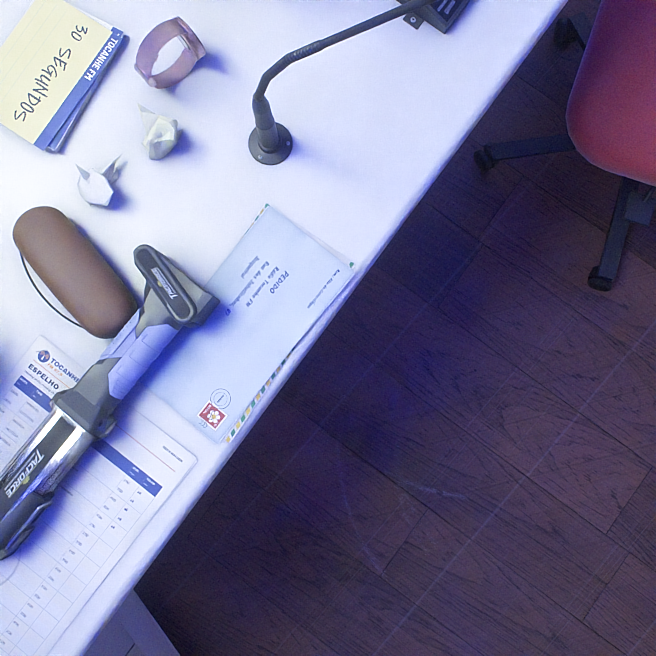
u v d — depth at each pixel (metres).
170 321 0.657
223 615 1.415
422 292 1.469
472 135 1.497
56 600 0.677
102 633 1.143
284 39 0.725
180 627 1.413
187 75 0.723
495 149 1.397
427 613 1.414
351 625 1.412
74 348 0.699
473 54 0.723
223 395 0.691
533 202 1.484
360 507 1.432
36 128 0.707
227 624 1.413
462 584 1.418
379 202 0.711
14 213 0.711
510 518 1.429
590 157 1.041
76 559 0.681
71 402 0.648
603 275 1.375
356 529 1.428
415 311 1.465
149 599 1.418
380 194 0.711
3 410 0.693
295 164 0.714
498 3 0.728
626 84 1.015
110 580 0.680
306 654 1.408
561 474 1.436
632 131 1.011
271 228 0.705
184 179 0.713
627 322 1.462
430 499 1.433
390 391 1.451
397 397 1.450
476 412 1.447
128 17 0.728
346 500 1.433
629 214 1.109
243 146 0.716
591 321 1.463
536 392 1.450
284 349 0.695
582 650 1.406
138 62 0.668
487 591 1.417
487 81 0.721
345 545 1.426
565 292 1.468
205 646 1.410
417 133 0.717
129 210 0.711
